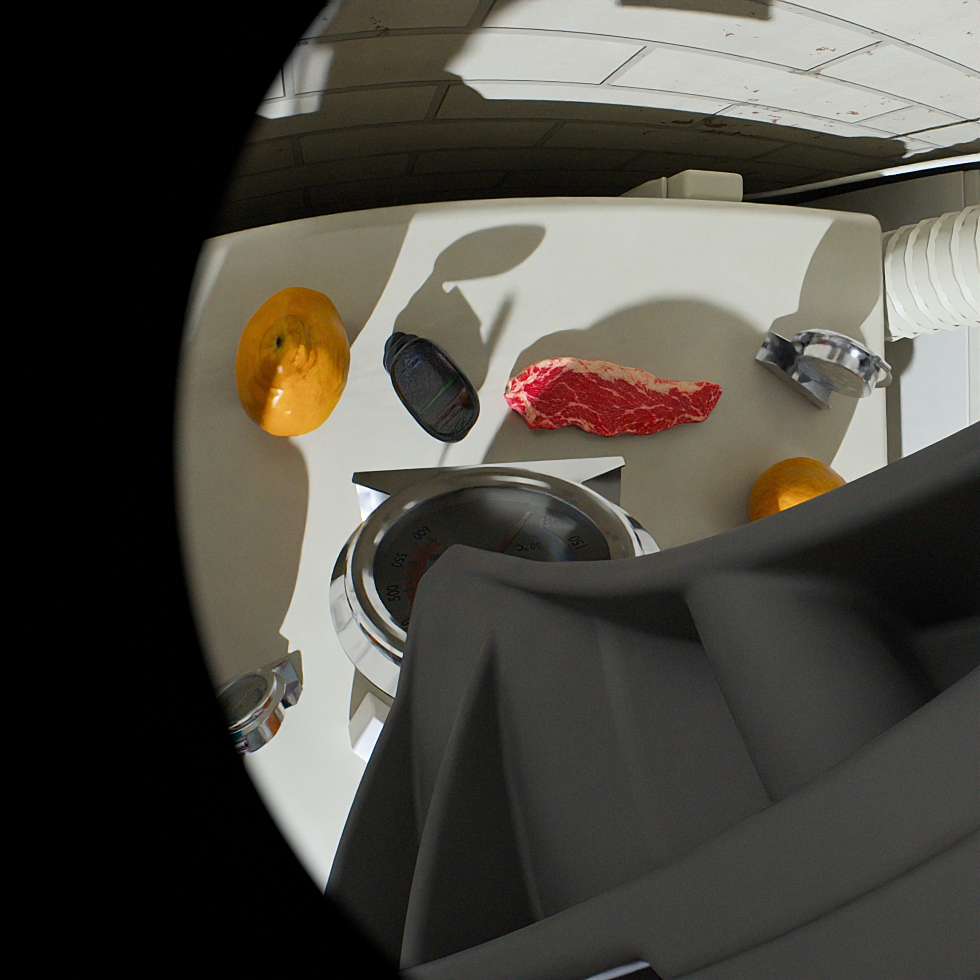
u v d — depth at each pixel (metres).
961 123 0.514
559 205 0.329
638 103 0.397
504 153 0.443
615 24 0.264
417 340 0.251
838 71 0.382
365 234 0.240
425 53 0.223
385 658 0.076
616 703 0.052
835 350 0.422
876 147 0.594
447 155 0.403
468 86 0.287
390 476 0.117
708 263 0.410
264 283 0.196
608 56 0.304
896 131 0.538
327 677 0.237
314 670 0.230
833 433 0.509
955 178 0.624
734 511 0.449
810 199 0.862
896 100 0.450
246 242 0.181
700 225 0.401
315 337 0.188
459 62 0.250
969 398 0.660
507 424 0.324
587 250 0.346
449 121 0.333
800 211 0.461
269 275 0.198
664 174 0.630
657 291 0.386
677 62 0.334
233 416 0.190
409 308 0.269
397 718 0.060
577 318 0.349
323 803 0.220
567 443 0.354
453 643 0.069
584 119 0.408
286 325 0.168
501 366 0.317
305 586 0.230
